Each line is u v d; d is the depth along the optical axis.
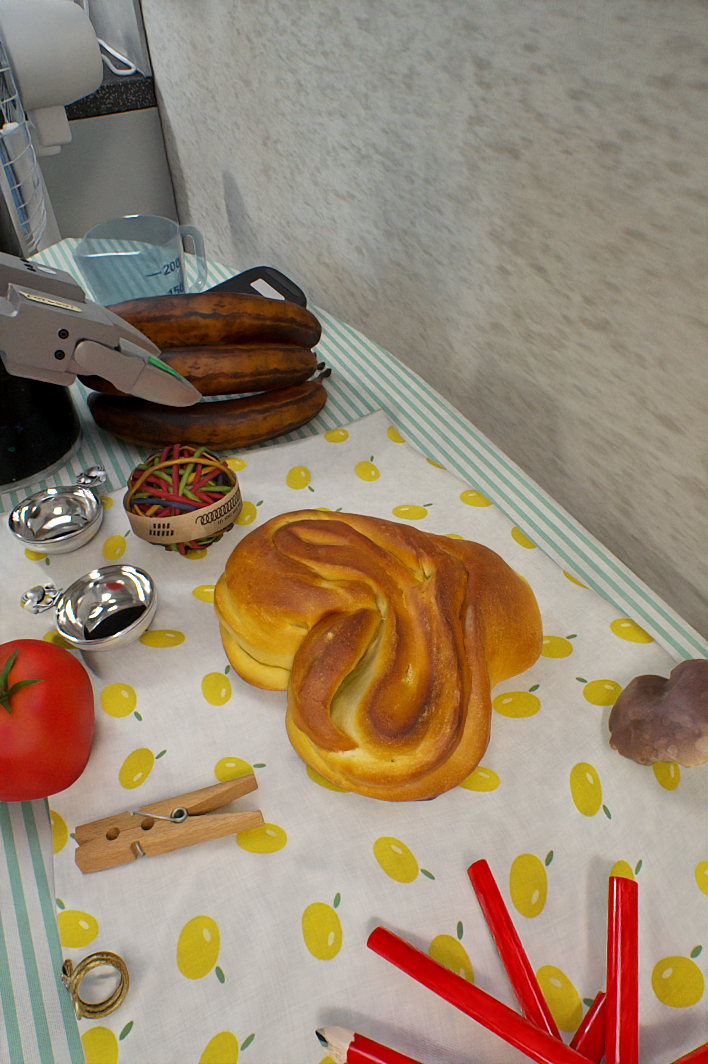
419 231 0.557
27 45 0.770
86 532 0.403
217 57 0.807
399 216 0.575
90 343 0.270
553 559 0.402
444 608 0.318
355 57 0.555
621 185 0.372
